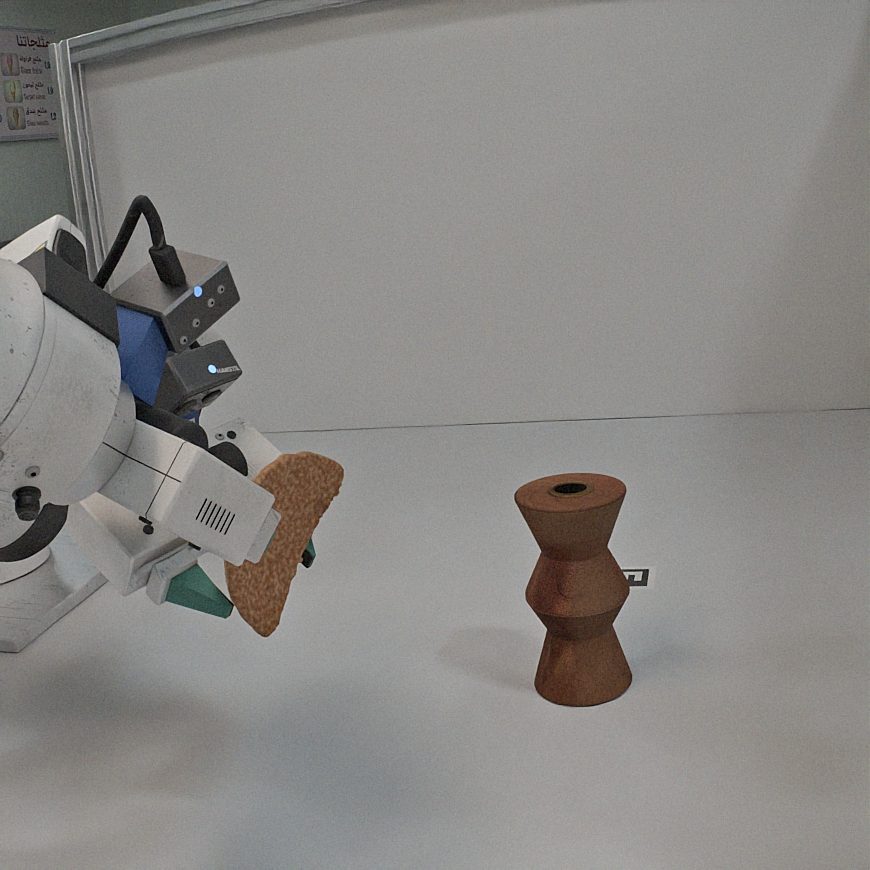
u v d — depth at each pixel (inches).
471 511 42.27
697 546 35.79
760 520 37.38
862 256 47.93
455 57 50.01
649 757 23.47
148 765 25.25
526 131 50.34
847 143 46.42
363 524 42.16
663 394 52.77
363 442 54.83
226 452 21.89
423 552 38.40
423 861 20.60
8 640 32.44
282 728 26.73
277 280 56.23
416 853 20.90
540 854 20.40
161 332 15.83
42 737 26.91
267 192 54.78
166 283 16.12
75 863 21.06
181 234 56.84
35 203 178.42
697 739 23.92
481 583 34.98
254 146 54.14
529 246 52.16
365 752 25.20
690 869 19.19
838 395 50.38
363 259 54.61
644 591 32.74
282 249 55.59
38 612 34.56
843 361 49.78
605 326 52.46
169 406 19.71
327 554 39.24
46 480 13.53
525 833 21.20
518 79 49.60
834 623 28.62
